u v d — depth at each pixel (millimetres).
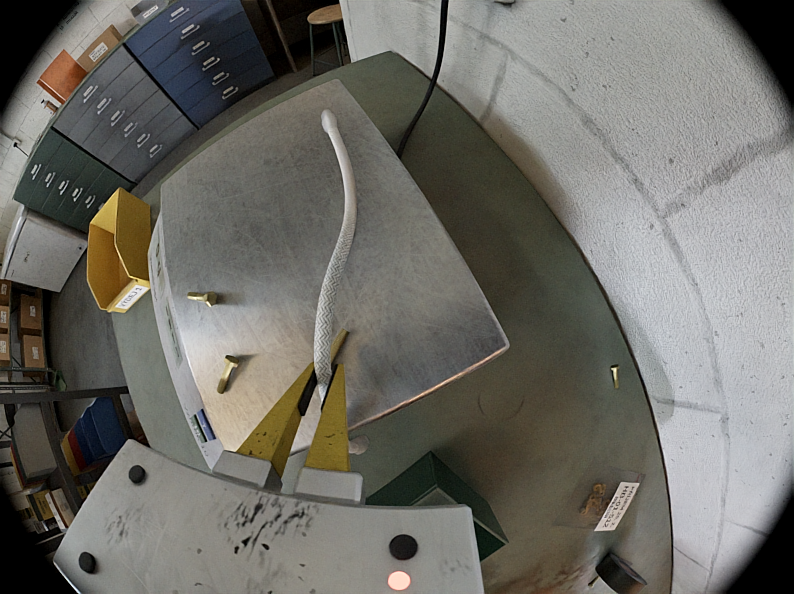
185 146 1393
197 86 1080
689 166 100
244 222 173
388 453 242
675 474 196
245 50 1062
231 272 167
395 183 173
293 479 238
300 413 104
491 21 165
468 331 156
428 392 152
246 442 78
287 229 170
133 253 246
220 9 682
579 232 264
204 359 158
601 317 257
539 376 250
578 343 253
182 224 176
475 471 236
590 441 233
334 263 130
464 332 156
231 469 64
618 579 132
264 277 165
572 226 270
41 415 257
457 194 284
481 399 248
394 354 155
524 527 219
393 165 176
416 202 170
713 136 67
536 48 154
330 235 168
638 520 201
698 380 153
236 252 169
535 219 277
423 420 247
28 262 722
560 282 265
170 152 1398
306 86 327
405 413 249
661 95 88
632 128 130
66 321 1218
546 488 227
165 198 183
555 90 174
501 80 223
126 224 240
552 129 212
